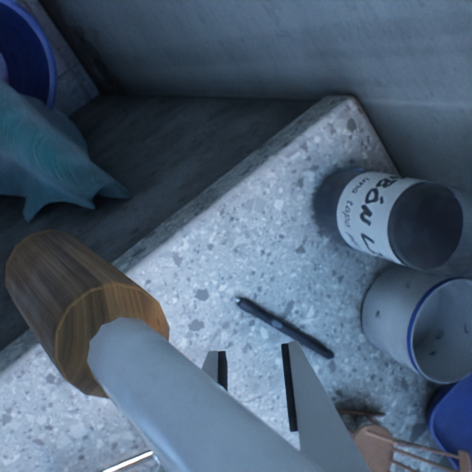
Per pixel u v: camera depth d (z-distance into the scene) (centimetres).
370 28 59.6
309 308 68.8
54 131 88.6
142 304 19.7
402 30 56.3
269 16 71.8
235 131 80.6
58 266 22.3
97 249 74.0
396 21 56.2
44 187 93.5
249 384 67.6
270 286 67.0
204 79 96.5
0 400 59.5
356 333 71.1
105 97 138.3
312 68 71.8
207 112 92.5
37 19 139.0
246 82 86.5
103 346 18.1
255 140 74.9
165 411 14.4
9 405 59.9
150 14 96.8
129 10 102.1
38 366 60.3
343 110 67.3
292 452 12.1
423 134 63.5
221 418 13.3
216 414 13.5
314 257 68.2
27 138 86.2
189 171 78.0
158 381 15.3
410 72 59.1
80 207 89.0
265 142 72.9
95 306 19.3
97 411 62.7
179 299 64.0
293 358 21.4
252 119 80.8
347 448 17.7
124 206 80.3
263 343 67.6
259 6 72.1
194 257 64.0
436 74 56.5
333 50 66.5
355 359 71.5
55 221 90.0
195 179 75.1
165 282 63.3
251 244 65.7
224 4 77.8
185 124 93.4
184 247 63.5
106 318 19.0
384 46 59.7
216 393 14.4
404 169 70.1
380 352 72.4
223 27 81.7
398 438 74.9
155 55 105.6
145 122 105.5
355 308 70.6
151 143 94.8
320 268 68.6
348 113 67.4
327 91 72.4
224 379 21.1
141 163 90.0
